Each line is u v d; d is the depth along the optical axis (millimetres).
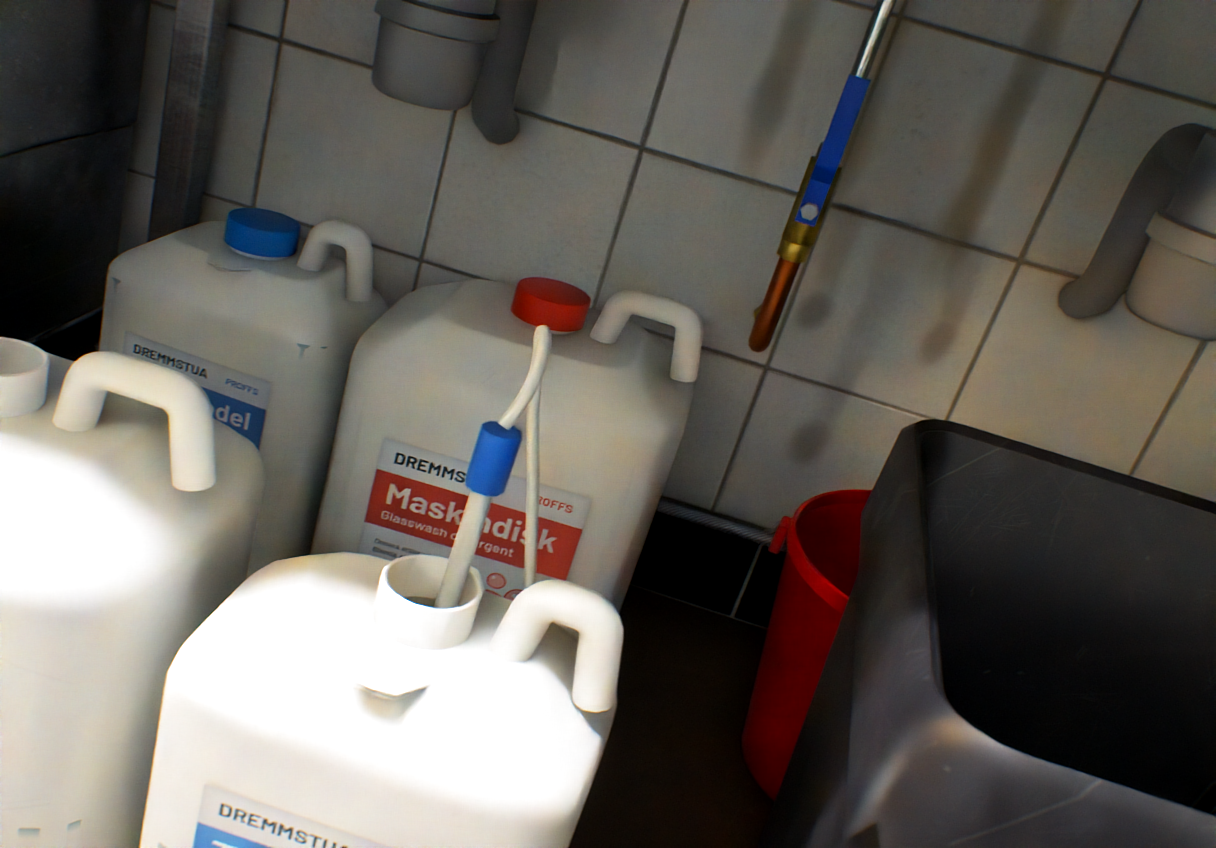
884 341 977
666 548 1088
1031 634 698
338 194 1018
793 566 843
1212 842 392
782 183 944
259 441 899
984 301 949
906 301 961
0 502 519
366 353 804
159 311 881
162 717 535
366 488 831
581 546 825
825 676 684
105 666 539
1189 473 972
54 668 525
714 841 839
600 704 536
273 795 517
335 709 505
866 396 999
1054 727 716
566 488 806
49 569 511
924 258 945
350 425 822
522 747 507
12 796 555
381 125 987
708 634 1071
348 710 505
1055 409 972
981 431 668
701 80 925
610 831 822
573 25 927
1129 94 871
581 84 944
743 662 1046
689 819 852
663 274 991
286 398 885
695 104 933
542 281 860
